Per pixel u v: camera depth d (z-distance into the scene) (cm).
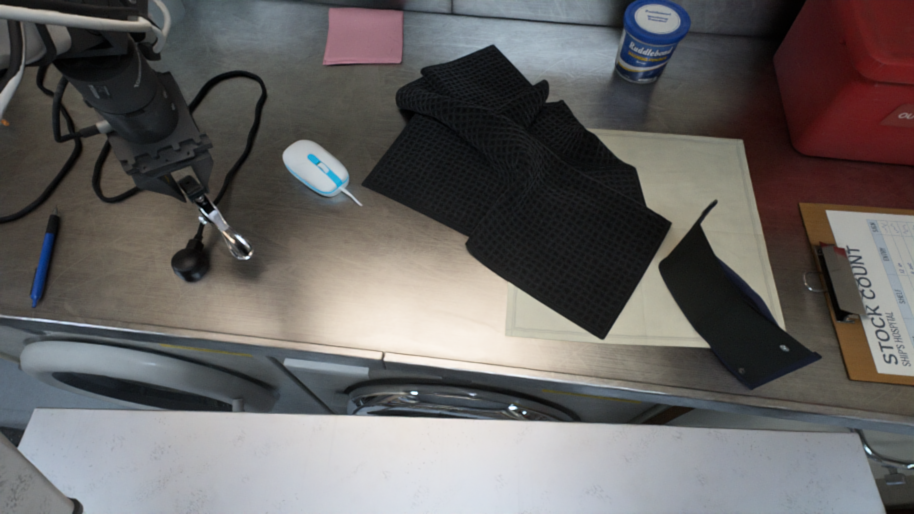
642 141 69.6
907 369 54.2
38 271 58.8
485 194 65.0
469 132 65.0
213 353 81.1
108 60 38.0
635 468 46.8
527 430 48.4
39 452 47.5
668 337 56.0
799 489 46.1
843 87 59.4
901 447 69.7
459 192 65.2
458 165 67.3
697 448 47.7
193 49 78.4
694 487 46.1
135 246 61.6
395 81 75.3
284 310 57.6
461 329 56.5
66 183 66.1
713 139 69.8
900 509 94.6
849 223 63.0
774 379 49.9
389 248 61.5
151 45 42.9
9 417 141.2
